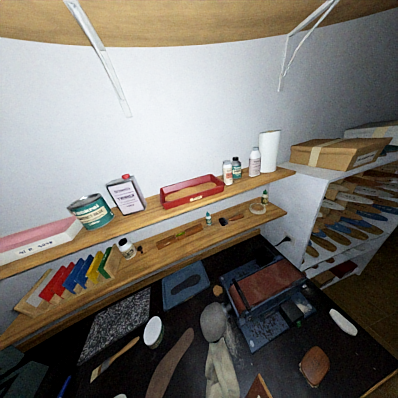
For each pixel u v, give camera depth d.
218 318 0.615
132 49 0.479
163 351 0.681
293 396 0.552
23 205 0.564
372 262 1.618
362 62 0.816
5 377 0.665
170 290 0.893
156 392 0.600
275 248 1.029
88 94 0.487
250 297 0.630
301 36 0.649
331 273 1.370
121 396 0.610
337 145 0.695
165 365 0.645
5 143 0.481
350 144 0.672
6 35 0.402
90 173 0.586
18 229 0.594
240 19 0.459
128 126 0.559
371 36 0.769
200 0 0.365
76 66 0.456
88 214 0.495
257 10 0.445
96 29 0.393
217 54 0.563
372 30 0.757
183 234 0.762
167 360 0.655
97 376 0.675
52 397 0.671
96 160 0.573
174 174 0.714
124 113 0.529
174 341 0.699
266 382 0.576
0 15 0.353
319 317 0.696
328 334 0.653
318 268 1.191
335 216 1.078
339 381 0.569
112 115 0.529
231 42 0.564
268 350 0.631
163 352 0.679
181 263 0.990
